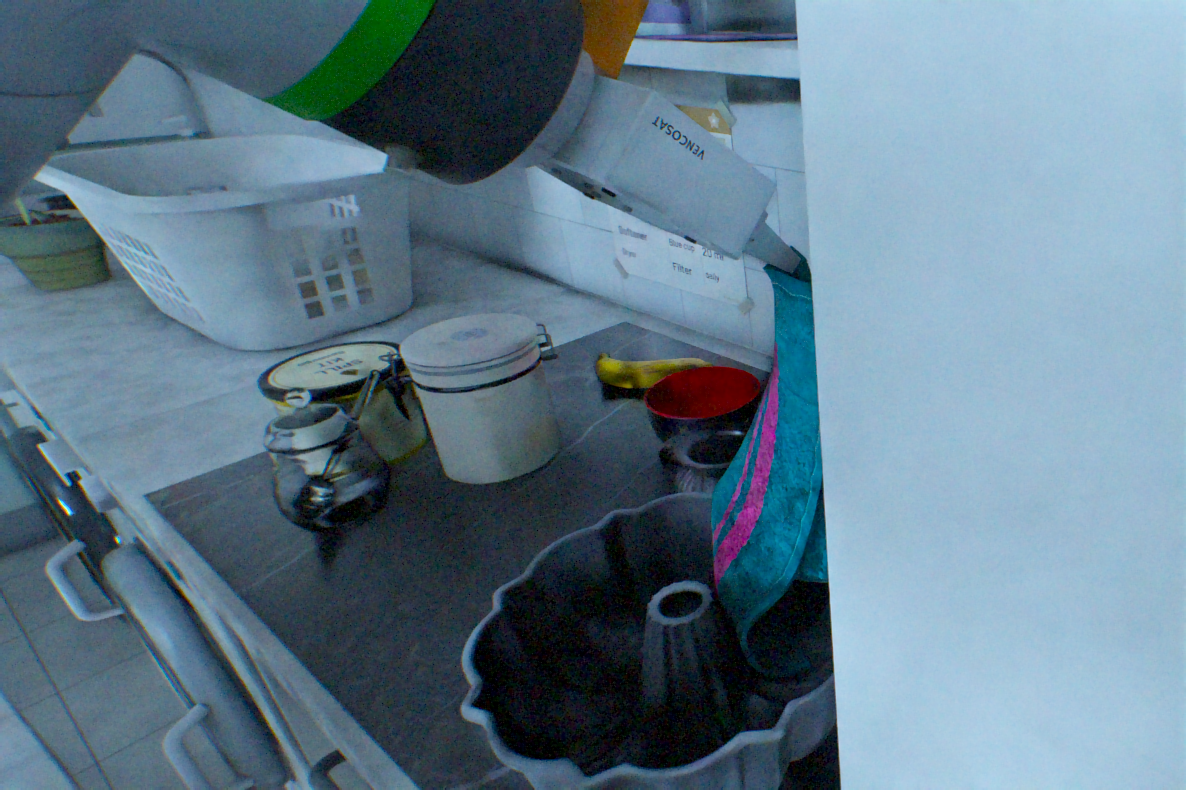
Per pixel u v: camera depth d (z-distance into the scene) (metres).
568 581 0.567
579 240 1.261
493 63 0.263
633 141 0.297
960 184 0.160
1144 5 0.127
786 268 0.467
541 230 1.316
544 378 0.813
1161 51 0.128
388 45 0.238
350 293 1.115
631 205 0.339
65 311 1.190
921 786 0.258
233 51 0.223
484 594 0.641
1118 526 0.171
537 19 0.272
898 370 0.191
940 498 0.200
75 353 1.053
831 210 0.183
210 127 1.879
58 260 1.254
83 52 0.218
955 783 0.246
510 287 1.327
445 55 0.251
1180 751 0.186
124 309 1.202
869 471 0.212
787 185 0.949
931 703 0.237
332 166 1.294
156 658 1.241
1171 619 0.172
